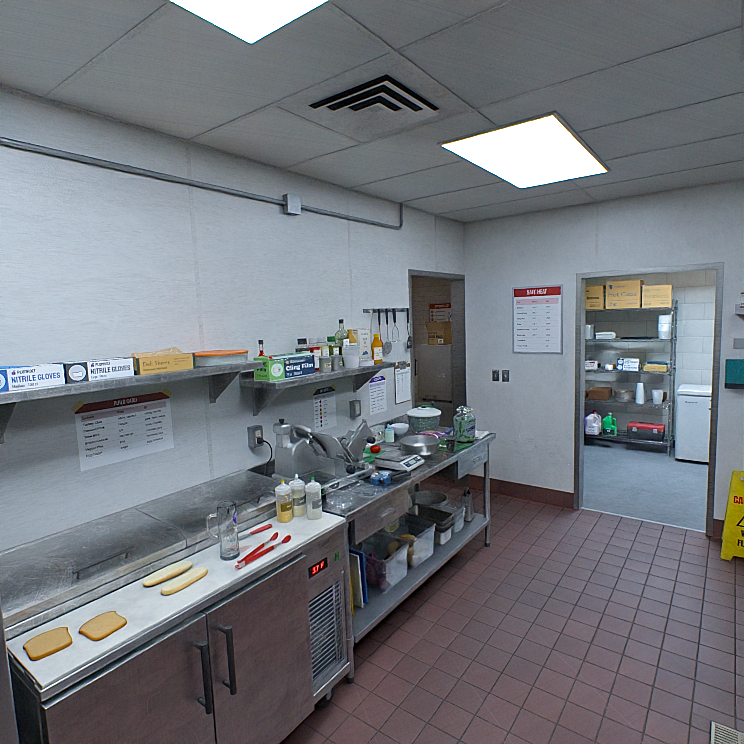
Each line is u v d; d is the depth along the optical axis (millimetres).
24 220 1822
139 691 1429
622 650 2570
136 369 1930
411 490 4135
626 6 1415
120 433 2138
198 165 2398
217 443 2547
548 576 3308
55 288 1913
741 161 3014
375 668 2504
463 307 4835
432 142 2481
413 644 2676
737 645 2576
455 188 3416
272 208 2788
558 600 3031
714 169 3172
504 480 4777
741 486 3449
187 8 1331
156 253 2241
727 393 3625
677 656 2511
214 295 2499
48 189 1882
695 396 5442
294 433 2736
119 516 2036
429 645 2664
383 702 2283
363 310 3501
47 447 1911
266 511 2217
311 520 2178
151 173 2174
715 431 3693
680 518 4130
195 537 1918
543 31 1527
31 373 1642
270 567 1838
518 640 2678
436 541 3327
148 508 2114
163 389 2292
